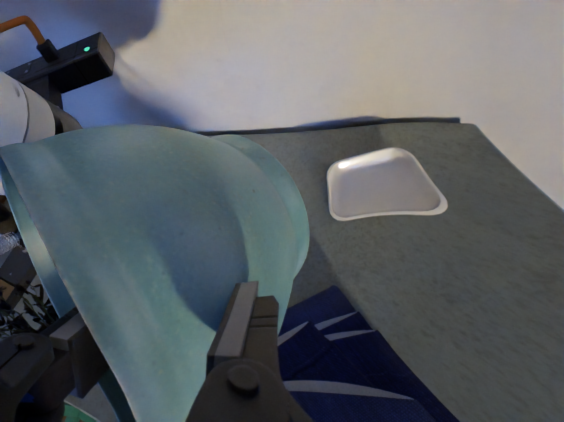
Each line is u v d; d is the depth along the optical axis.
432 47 0.278
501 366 0.209
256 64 0.425
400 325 0.230
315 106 0.419
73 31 0.528
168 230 0.094
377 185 0.308
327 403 0.206
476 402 0.204
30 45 0.591
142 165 0.114
